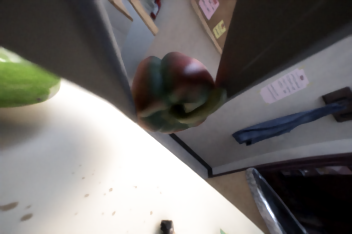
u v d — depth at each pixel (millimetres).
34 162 79
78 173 89
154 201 119
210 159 1763
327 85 925
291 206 2464
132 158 126
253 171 677
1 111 84
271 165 1305
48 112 97
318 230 1918
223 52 71
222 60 73
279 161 1278
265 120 1174
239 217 233
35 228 70
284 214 564
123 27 898
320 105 1008
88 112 119
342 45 808
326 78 903
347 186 2316
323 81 914
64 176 84
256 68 56
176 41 937
